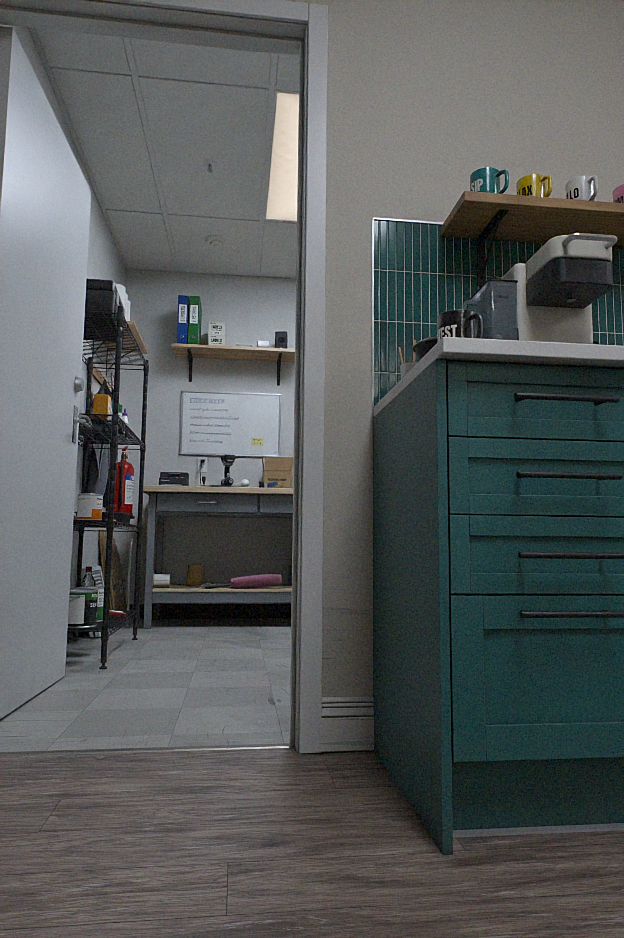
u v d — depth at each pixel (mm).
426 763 1228
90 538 3971
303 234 1838
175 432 4826
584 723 1183
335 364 1805
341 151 1882
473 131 1944
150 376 4851
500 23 1998
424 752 1243
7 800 1346
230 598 4177
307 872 1059
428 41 1959
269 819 1262
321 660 1693
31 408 2136
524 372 1248
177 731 1850
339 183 1870
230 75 2890
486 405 1238
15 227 1972
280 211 4056
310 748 1664
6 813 1281
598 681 1203
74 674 2645
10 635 1997
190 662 2935
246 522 4815
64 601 2543
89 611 2887
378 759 1623
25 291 2063
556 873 1065
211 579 4735
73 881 1026
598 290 1478
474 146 1938
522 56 1995
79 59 2806
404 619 1412
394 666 1490
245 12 1879
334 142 1883
